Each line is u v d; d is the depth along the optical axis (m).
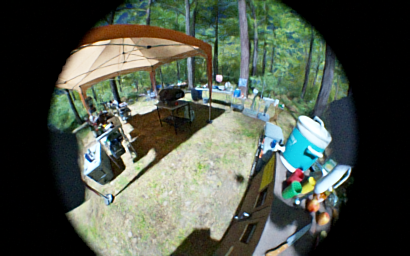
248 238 0.303
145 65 2.590
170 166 1.488
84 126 2.731
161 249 0.498
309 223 0.141
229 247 0.357
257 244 0.176
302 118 0.342
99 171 0.870
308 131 0.290
